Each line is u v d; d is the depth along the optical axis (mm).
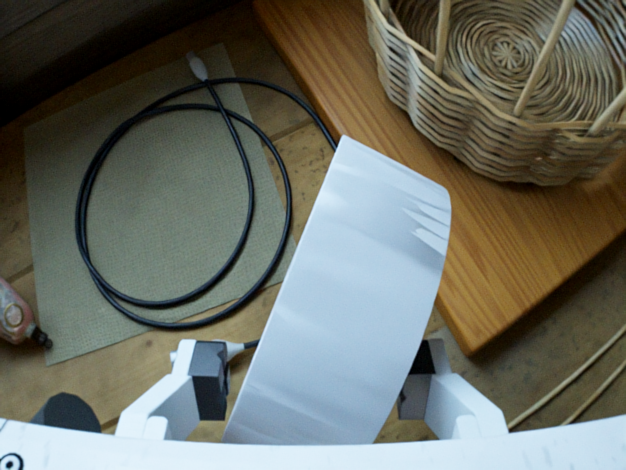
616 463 106
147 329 320
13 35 380
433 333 314
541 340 309
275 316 140
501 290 304
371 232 147
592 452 110
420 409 158
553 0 391
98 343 317
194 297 327
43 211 355
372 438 144
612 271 324
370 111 356
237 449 119
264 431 151
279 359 141
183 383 148
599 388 292
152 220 349
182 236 344
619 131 258
